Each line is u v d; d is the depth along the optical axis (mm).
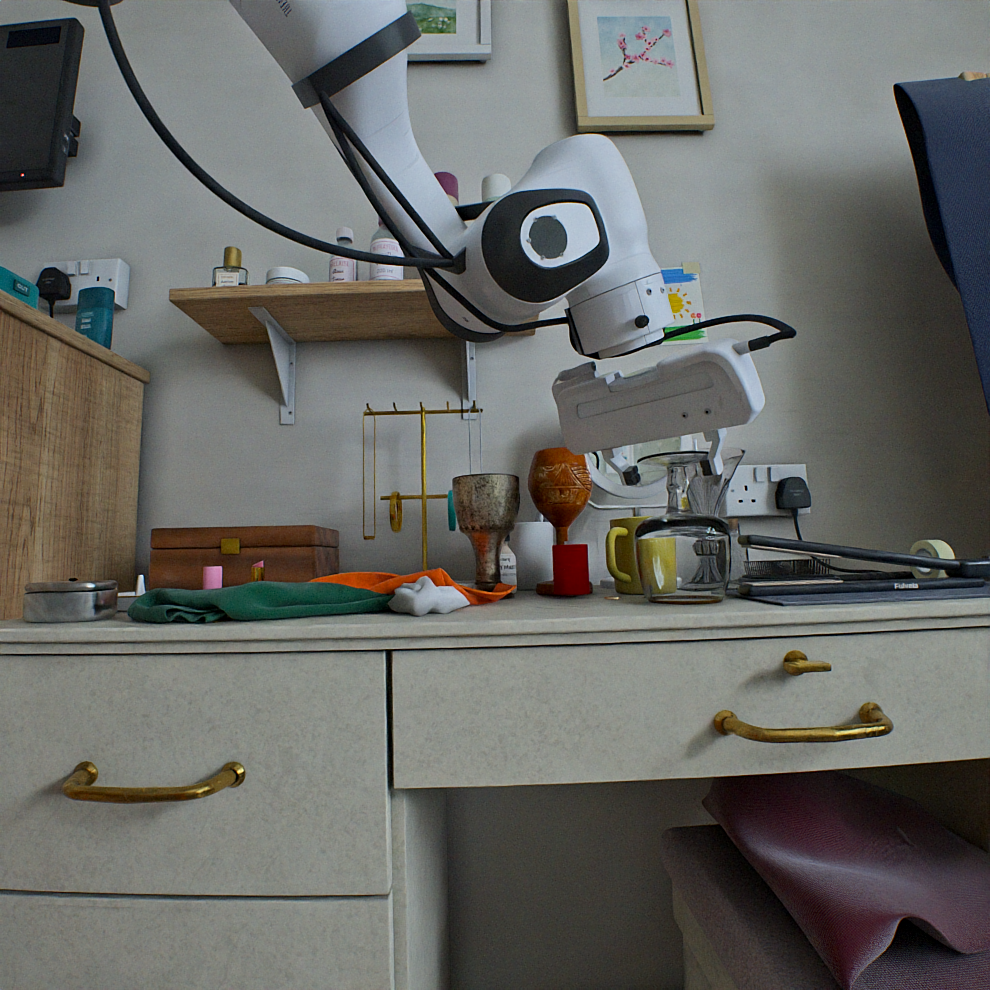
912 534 892
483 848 832
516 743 427
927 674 435
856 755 427
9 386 625
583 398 535
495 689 432
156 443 902
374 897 417
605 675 434
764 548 531
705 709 431
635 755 426
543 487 670
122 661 432
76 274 904
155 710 428
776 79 990
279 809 420
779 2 1012
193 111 975
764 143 974
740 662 435
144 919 409
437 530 888
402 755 425
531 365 921
